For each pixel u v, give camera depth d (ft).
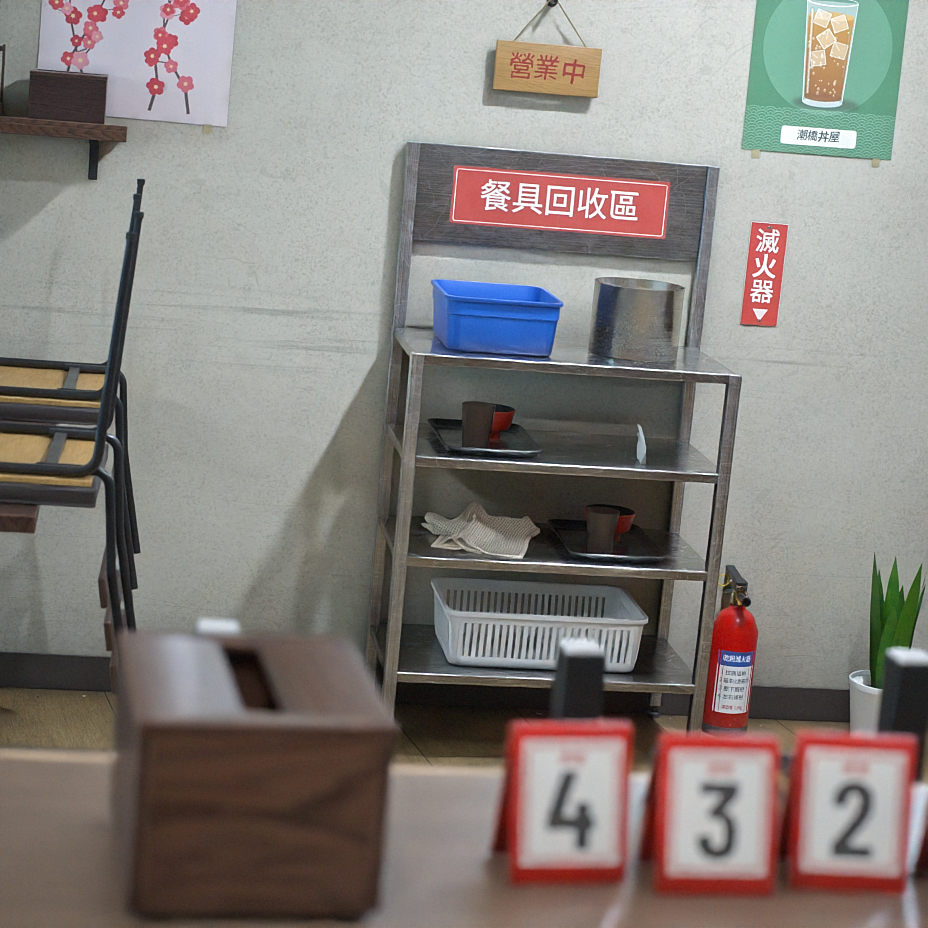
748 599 16.841
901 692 5.894
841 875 4.200
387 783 3.809
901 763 4.218
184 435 16.494
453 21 16.135
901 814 4.215
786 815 4.297
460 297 15.394
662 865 4.109
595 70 16.268
